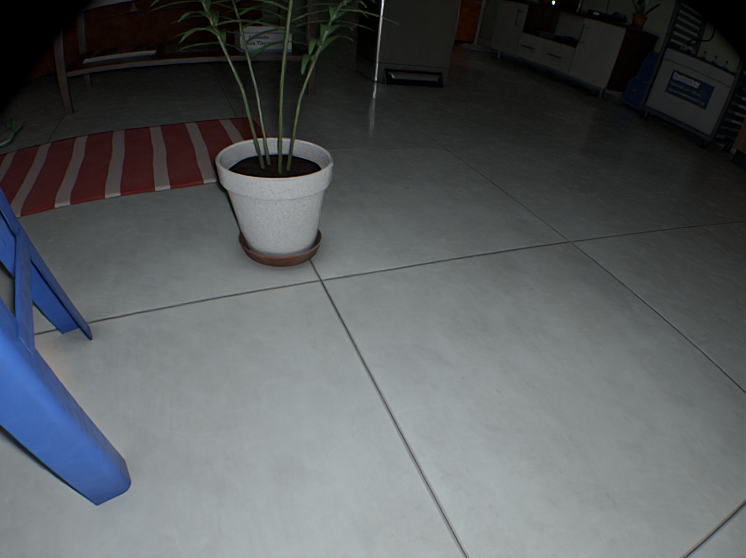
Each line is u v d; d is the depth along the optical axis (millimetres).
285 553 374
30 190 813
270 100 1467
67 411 318
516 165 1234
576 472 475
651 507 450
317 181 601
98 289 605
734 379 635
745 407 589
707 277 886
